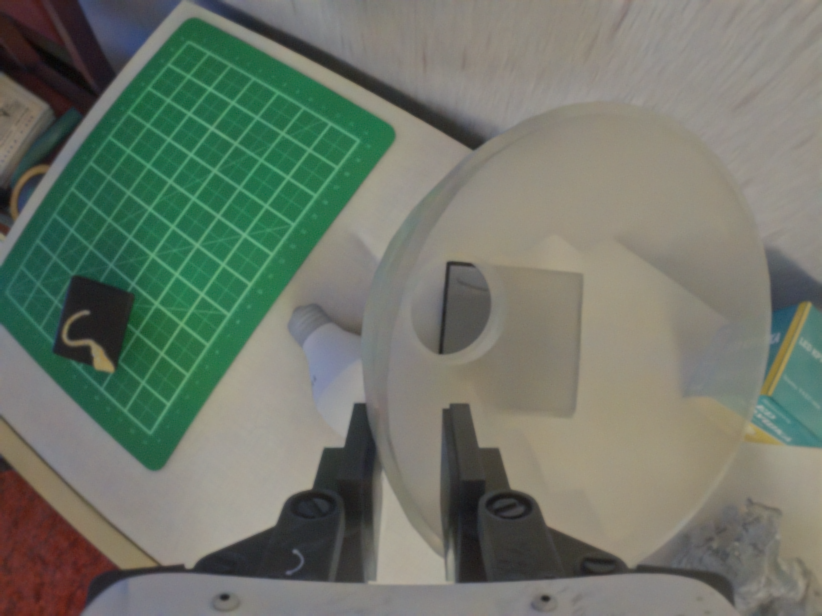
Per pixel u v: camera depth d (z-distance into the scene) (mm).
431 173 397
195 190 394
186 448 367
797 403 261
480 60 326
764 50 185
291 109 403
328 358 331
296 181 394
